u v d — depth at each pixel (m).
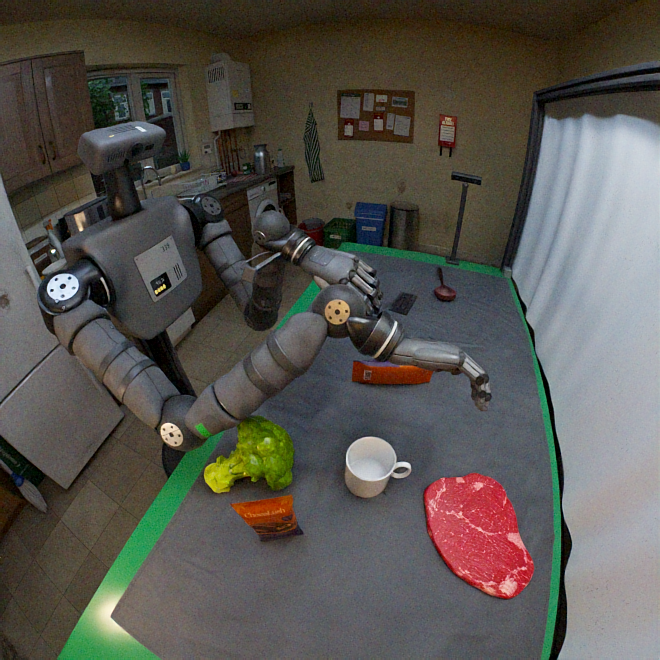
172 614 0.319
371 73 2.101
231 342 2.085
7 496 0.903
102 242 0.464
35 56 0.564
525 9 0.863
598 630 0.159
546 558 0.341
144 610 0.315
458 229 1.104
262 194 2.655
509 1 0.844
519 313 0.905
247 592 0.364
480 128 2.090
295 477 0.530
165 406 0.421
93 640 0.243
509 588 0.310
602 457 0.348
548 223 0.753
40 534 0.923
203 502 0.490
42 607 0.626
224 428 0.419
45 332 0.987
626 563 0.184
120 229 0.487
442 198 2.701
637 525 0.206
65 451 1.130
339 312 0.362
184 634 0.294
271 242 0.510
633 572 0.163
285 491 0.511
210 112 2.253
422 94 2.086
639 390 0.293
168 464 1.088
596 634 0.157
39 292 0.370
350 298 0.364
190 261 0.697
